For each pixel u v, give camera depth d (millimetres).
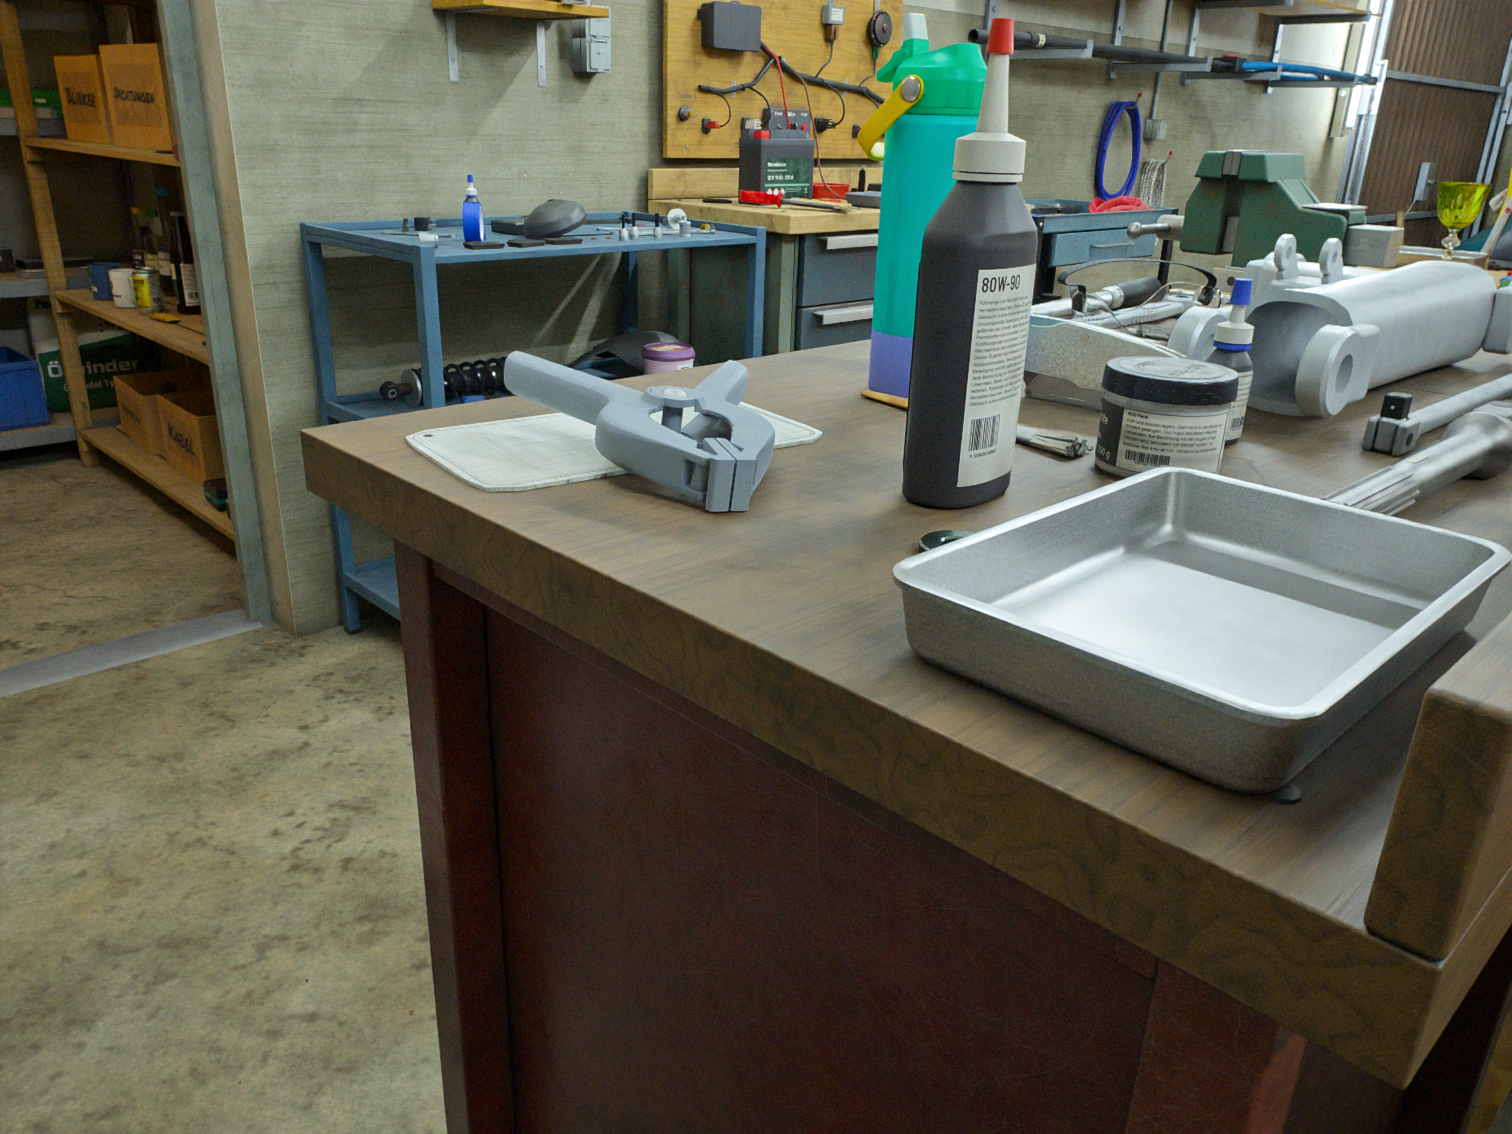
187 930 1572
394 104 2265
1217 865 316
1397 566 495
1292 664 430
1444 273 966
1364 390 791
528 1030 840
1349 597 495
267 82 2091
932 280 562
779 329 2568
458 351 2519
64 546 2896
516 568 555
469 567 589
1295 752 338
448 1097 877
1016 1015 482
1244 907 313
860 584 499
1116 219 3410
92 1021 1412
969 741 374
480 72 2372
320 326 2227
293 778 1934
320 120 2175
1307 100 5151
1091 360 811
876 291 831
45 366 3587
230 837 1774
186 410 3194
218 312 2264
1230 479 545
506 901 816
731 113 2811
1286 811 342
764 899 592
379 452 665
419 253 1871
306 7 2101
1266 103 4879
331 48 2152
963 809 380
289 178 2165
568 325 2703
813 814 547
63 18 3521
